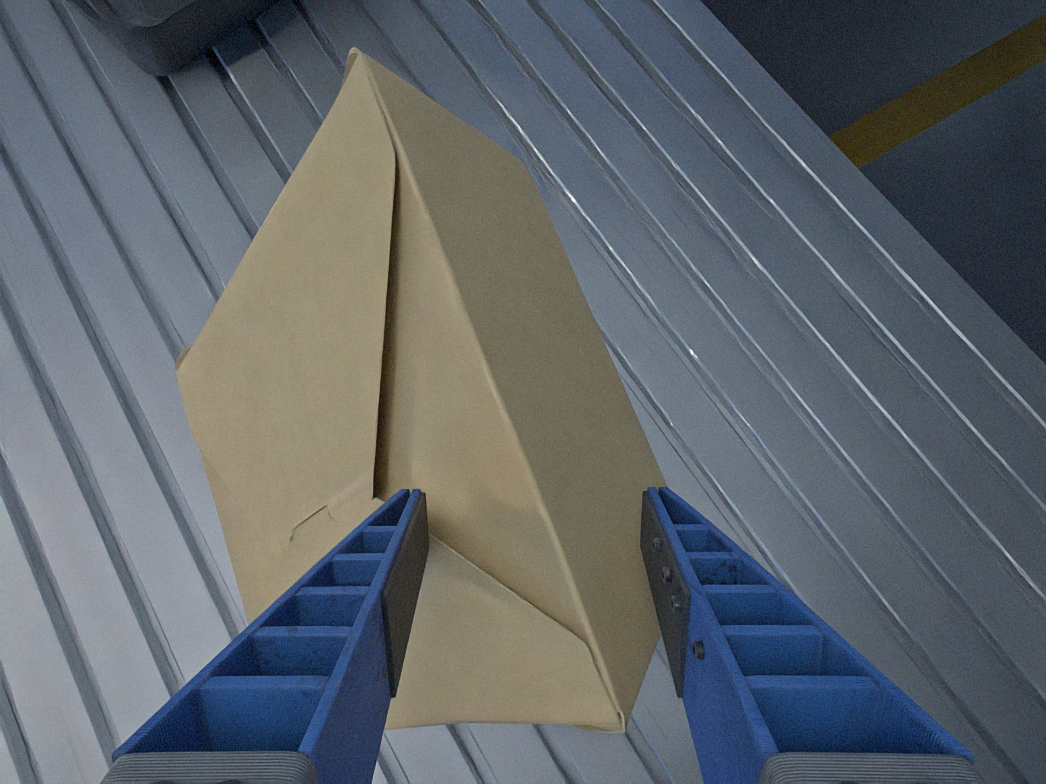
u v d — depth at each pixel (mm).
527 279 163
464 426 142
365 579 115
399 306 155
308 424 184
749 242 501
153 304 490
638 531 151
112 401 453
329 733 78
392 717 173
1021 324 1394
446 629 149
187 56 535
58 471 437
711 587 104
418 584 133
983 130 1552
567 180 516
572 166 520
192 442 445
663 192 514
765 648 93
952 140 1542
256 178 512
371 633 99
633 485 159
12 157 528
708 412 457
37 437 444
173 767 71
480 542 144
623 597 133
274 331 195
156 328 471
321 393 177
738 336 489
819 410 459
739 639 93
